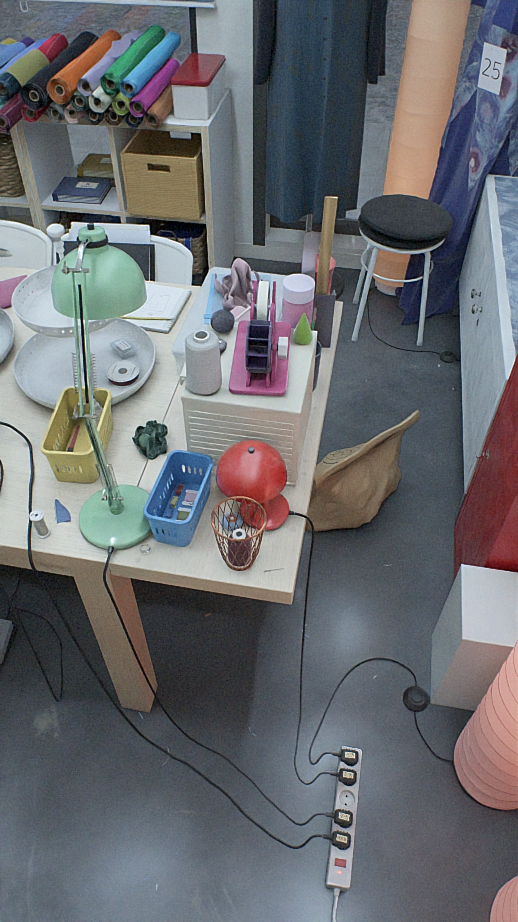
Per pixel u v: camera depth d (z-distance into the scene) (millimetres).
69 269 973
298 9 2203
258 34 2322
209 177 2602
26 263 1997
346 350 2806
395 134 2583
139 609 2003
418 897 1508
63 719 1782
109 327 1672
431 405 2586
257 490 1178
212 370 1185
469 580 1639
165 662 1891
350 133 2527
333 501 2094
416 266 2842
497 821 1613
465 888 1519
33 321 1425
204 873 1542
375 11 2248
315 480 1959
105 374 1570
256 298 1280
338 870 1509
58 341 1652
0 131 2423
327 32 2240
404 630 1956
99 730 1763
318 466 2201
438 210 2558
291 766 1703
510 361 1781
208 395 1227
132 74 2348
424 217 2498
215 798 1652
